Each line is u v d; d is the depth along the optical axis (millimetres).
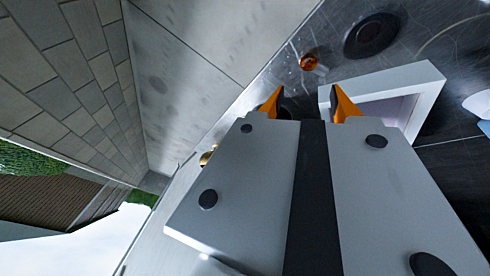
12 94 841
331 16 157
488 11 127
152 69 1609
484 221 448
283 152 53
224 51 1204
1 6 633
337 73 205
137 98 2213
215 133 456
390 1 137
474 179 306
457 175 310
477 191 336
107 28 1133
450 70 167
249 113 92
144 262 1402
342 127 58
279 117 260
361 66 189
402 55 168
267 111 97
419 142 265
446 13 134
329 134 56
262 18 945
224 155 57
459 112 203
